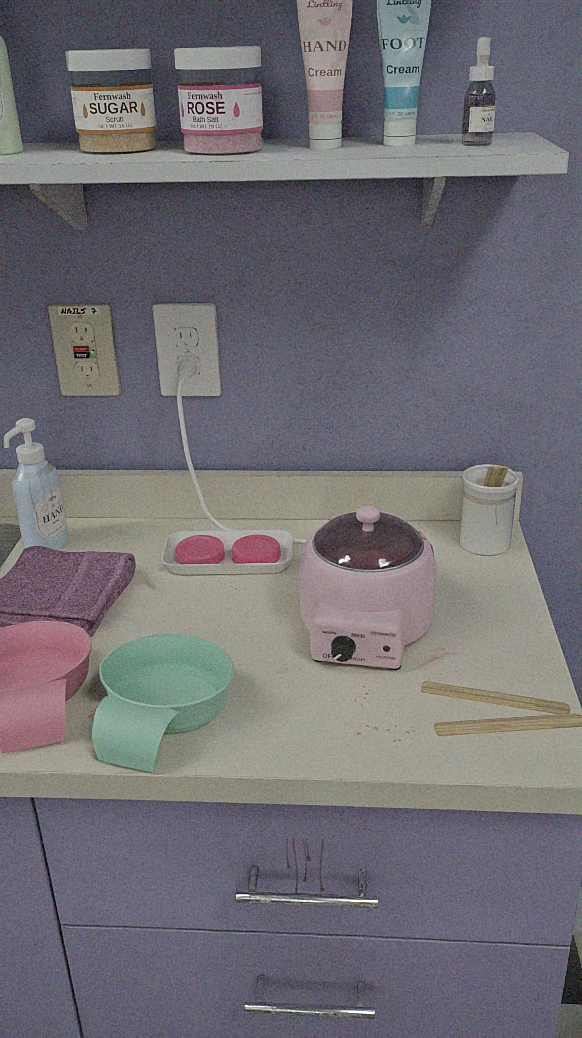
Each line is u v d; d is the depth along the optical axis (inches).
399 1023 40.58
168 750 34.46
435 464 49.78
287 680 37.97
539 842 34.80
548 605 53.62
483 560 46.11
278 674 38.34
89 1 40.34
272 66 41.04
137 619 42.25
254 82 38.06
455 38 40.06
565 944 37.40
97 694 37.51
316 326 46.55
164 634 38.01
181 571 45.29
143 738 33.03
